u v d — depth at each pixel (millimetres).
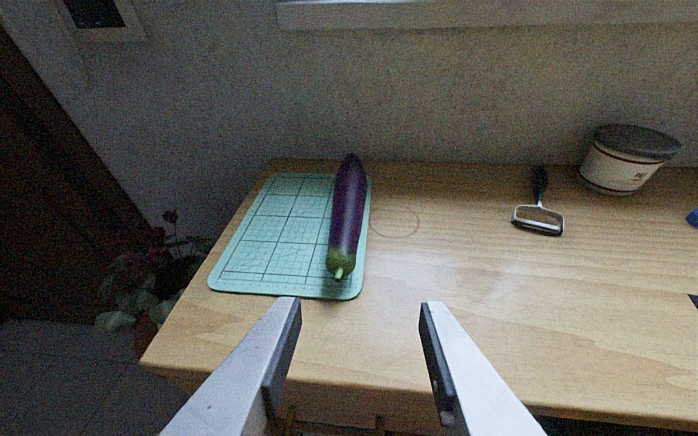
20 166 585
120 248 753
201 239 560
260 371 64
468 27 357
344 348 247
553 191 411
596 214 370
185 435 51
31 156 563
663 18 306
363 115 449
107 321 423
